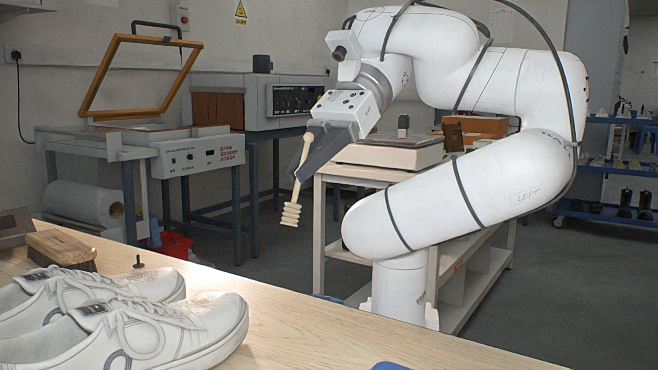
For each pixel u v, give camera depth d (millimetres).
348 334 610
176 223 3211
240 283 757
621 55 4258
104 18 2813
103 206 2256
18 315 505
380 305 703
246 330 585
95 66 2764
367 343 589
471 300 2270
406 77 671
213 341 528
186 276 781
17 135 2488
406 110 4916
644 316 2426
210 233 3062
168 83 3255
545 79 539
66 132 2313
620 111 3619
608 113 4036
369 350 574
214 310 555
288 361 549
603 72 4005
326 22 4793
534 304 2538
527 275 2924
